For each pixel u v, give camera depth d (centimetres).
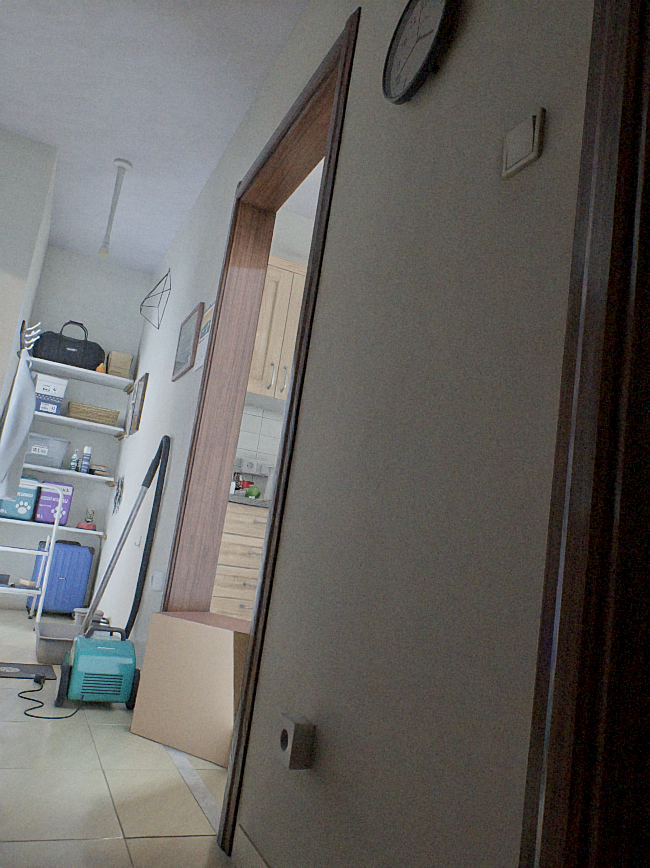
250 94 303.8
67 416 485.1
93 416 482.6
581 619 73.3
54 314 505.0
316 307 174.5
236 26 264.8
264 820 140.5
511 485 90.5
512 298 98.6
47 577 417.2
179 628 232.2
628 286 78.6
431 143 132.9
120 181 374.7
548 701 75.7
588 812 69.2
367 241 152.4
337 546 135.1
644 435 75.8
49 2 266.5
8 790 171.2
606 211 82.4
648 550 74.4
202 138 342.9
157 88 309.0
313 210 399.1
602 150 85.3
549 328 89.8
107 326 520.1
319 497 148.2
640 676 72.1
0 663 306.3
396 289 134.1
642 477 75.1
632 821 69.7
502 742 82.4
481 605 91.1
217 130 334.3
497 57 116.4
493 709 85.0
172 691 227.9
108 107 328.5
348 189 170.4
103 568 455.9
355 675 118.2
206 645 225.0
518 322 96.2
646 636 73.0
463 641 93.1
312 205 393.5
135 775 194.2
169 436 329.6
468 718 88.9
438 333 115.8
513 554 87.4
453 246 117.1
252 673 161.2
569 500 78.4
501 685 84.5
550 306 90.5
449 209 121.0
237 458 375.6
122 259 515.2
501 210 105.8
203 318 307.3
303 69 235.6
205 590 266.3
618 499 73.8
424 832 92.5
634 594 72.9
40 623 359.2
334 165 181.9
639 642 72.5
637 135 82.2
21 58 302.0
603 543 73.9
